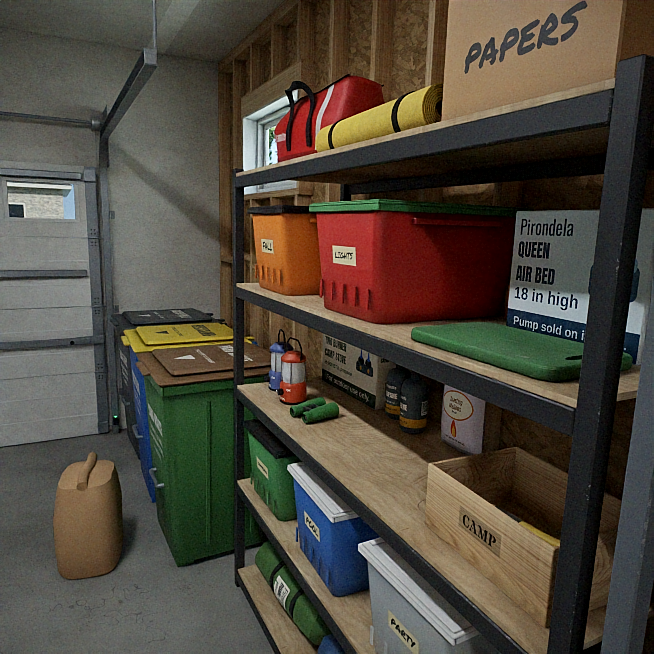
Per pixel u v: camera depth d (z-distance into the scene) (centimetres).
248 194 387.6
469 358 106.2
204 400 257.4
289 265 190.5
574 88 78.6
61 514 254.8
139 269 437.3
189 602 248.2
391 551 144.1
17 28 369.5
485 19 101.9
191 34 371.6
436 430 192.7
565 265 117.8
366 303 140.3
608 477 152.6
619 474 149.5
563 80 88.2
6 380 403.8
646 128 71.5
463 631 116.0
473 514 113.9
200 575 267.5
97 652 218.0
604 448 80.0
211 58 424.2
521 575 102.0
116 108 306.3
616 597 77.0
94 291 420.0
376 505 139.3
